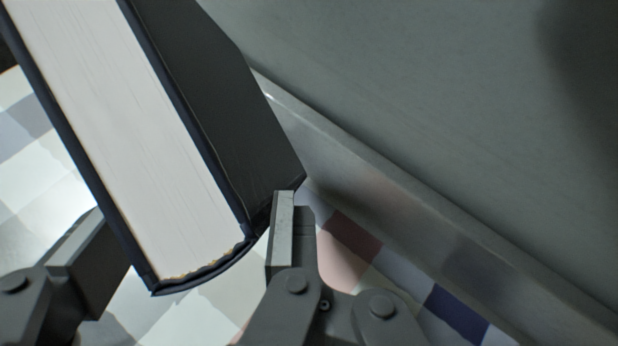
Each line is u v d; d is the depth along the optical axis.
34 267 0.078
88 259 0.087
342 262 0.363
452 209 0.294
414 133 0.274
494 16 0.174
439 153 0.271
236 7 0.305
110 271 0.097
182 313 0.325
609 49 0.153
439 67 0.217
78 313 0.085
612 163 0.188
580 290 0.269
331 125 0.325
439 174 0.289
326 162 0.353
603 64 0.158
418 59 0.222
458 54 0.202
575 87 0.173
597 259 0.243
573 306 0.262
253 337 0.063
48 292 0.075
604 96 0.167
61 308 0.079
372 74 0.258
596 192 0.207
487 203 0.276
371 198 0.345
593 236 0.231
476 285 0.333
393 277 0.360
